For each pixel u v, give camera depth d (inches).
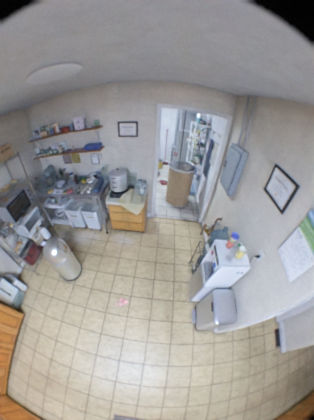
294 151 22.99
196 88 49.37
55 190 84.74
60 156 87.32
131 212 90.82
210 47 10.33
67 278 79.10
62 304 70.61
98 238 104.74
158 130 70.33
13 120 52.14
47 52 8.72
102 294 76.89
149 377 46.86
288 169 27.03
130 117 66.60
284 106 20.46
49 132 68.79
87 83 44.19
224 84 33.38
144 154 82.75
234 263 44.49
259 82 17.64
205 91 49.48
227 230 69.94
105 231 109.44
